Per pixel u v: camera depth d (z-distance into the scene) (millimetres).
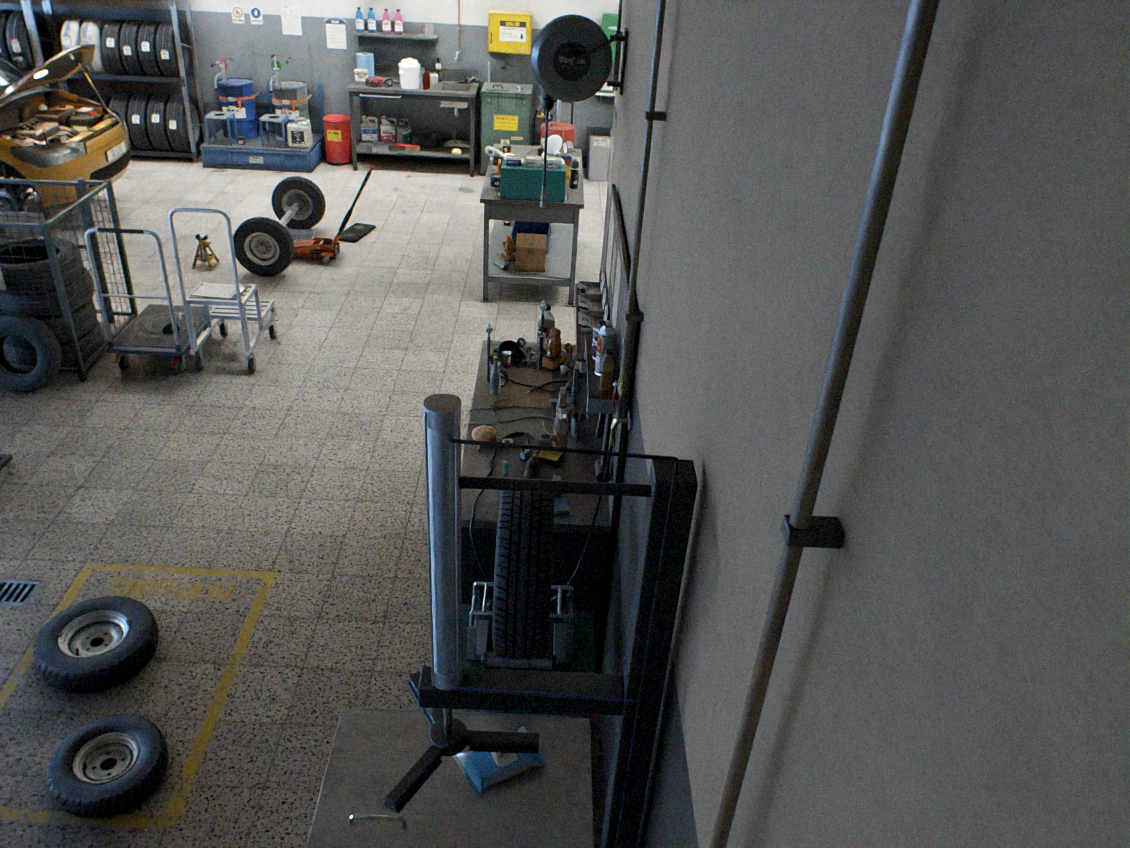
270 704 3643
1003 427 612
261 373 5962
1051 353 557
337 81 10025
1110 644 484
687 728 1737
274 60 9553
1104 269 506
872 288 872
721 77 1712
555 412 4023
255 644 3916
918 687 724
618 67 4111
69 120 7984
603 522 3361
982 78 662
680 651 1862
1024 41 603
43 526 4502
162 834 3124
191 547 4436
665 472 1668
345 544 4526
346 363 6145
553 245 7696
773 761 1131
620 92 4137
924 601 722
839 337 804
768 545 1212
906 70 682
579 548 3417
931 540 715
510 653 2785
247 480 4938
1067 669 523
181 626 3979
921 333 753
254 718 3578
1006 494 603
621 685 1981
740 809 1286
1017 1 614
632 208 3400
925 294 749
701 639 1644
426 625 4077
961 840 637
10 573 4196
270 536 4544
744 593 1333
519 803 2457
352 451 5239
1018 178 606
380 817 2345
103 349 5978
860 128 925
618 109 4369
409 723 2666
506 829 2387
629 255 3430
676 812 1808
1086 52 531
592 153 9981
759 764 1197
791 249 1168
